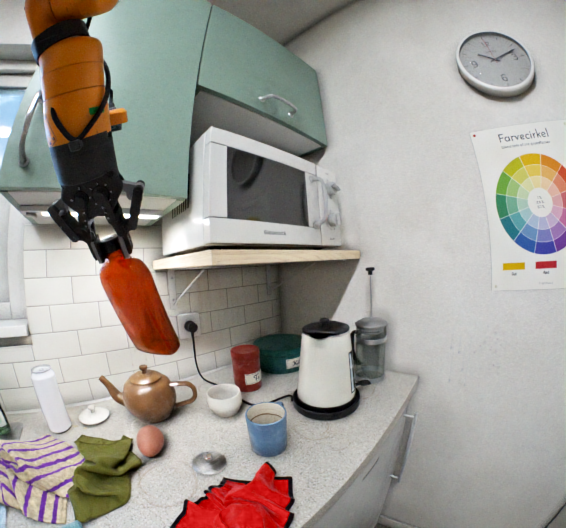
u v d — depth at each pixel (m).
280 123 0.659
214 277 0.815
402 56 0.563
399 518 0.546
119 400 0.442
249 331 0.912
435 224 0.580
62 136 0.139
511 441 0.346
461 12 0.352
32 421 0.287
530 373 0.356
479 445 0.421
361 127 0.723
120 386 0.542
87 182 0.198
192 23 0.408
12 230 0.393
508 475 0.309
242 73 0.537
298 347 0.771
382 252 0.706
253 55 0.568
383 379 0.630
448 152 0.528
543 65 0.230
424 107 0.554
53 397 0.311
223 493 0.250
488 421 0.421
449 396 0.528
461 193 0.517
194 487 0.265
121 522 0.151
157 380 0.472
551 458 0.216
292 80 0.699
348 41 0.700
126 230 0.260
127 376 0.564
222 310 0.830
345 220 0.798
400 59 0.571
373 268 0.656
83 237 0.231
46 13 0.058
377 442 0.366
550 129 0.285
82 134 0.148
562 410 0.248
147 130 0.367
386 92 0.636
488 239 0.471
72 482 0.181
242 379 0.629
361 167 0.740
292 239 0.553
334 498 0.253
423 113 0.561
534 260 0.374
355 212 0.769
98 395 0.487
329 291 0.856
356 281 0.776
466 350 0.509
